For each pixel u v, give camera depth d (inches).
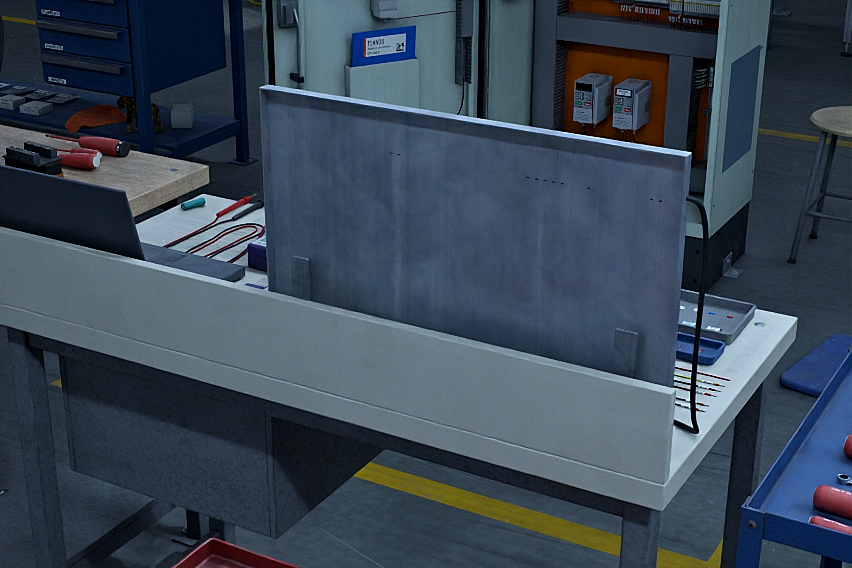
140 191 111.27
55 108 234.51
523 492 137.43
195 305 82.45
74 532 117.25
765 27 182.25
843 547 66.89
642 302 70.48
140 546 128.58
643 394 69.37
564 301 72.73
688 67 185.38
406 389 76.71
